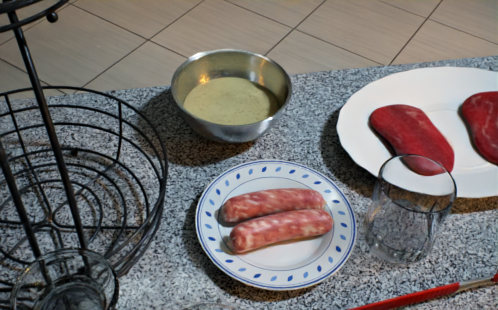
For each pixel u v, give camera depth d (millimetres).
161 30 2311
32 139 770
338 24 2406
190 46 2246
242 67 826
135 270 640
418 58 2271
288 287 612
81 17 2342
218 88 810
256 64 816
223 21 2376
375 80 896
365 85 886
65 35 2252
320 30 2369
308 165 764
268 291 631
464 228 705
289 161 739
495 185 727
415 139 771
